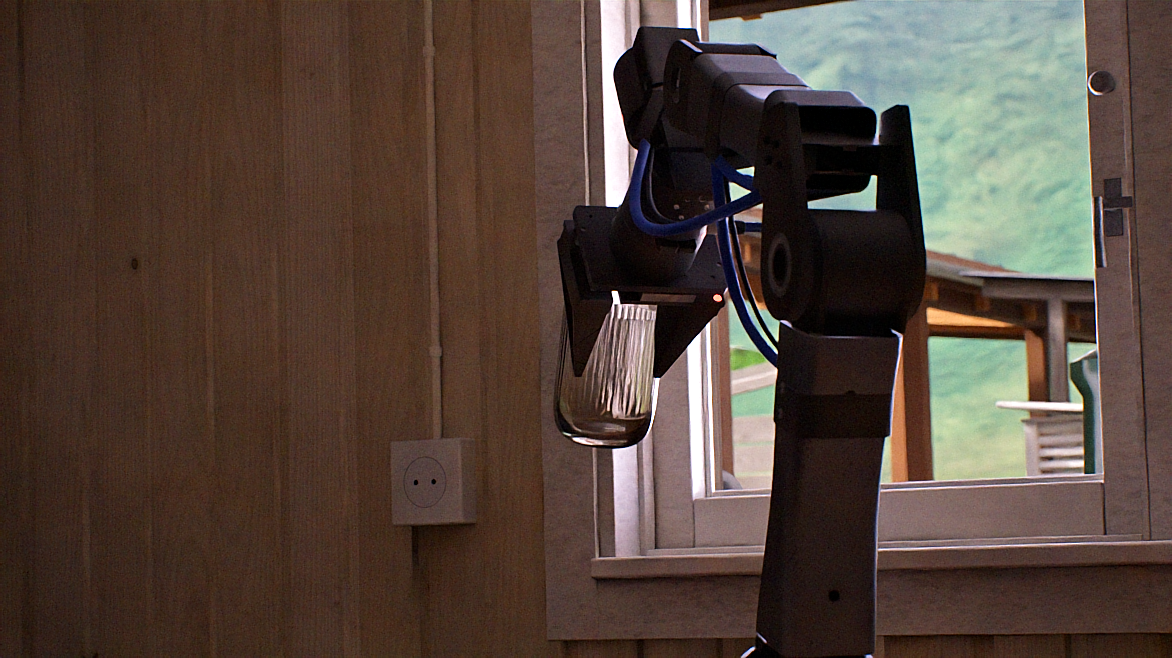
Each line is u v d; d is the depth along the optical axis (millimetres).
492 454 2600
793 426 1510
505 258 2599
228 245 2770
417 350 2652
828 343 1491
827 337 1491
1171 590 2239
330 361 2696
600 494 2528
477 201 2621
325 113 2718
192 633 2761
